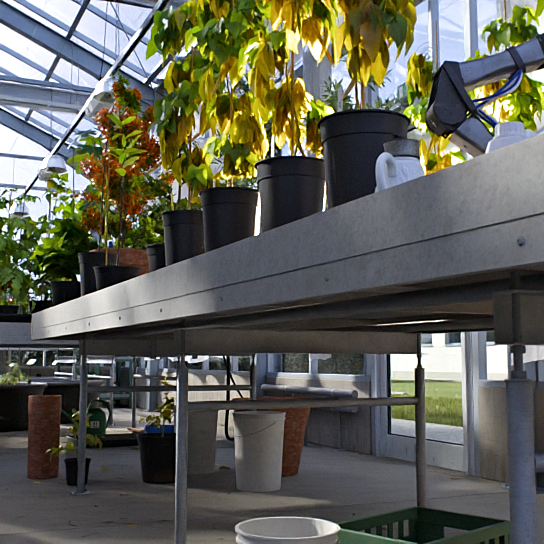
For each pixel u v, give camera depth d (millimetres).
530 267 1400
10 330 4705
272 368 6375
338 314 1617
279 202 1605
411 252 968
